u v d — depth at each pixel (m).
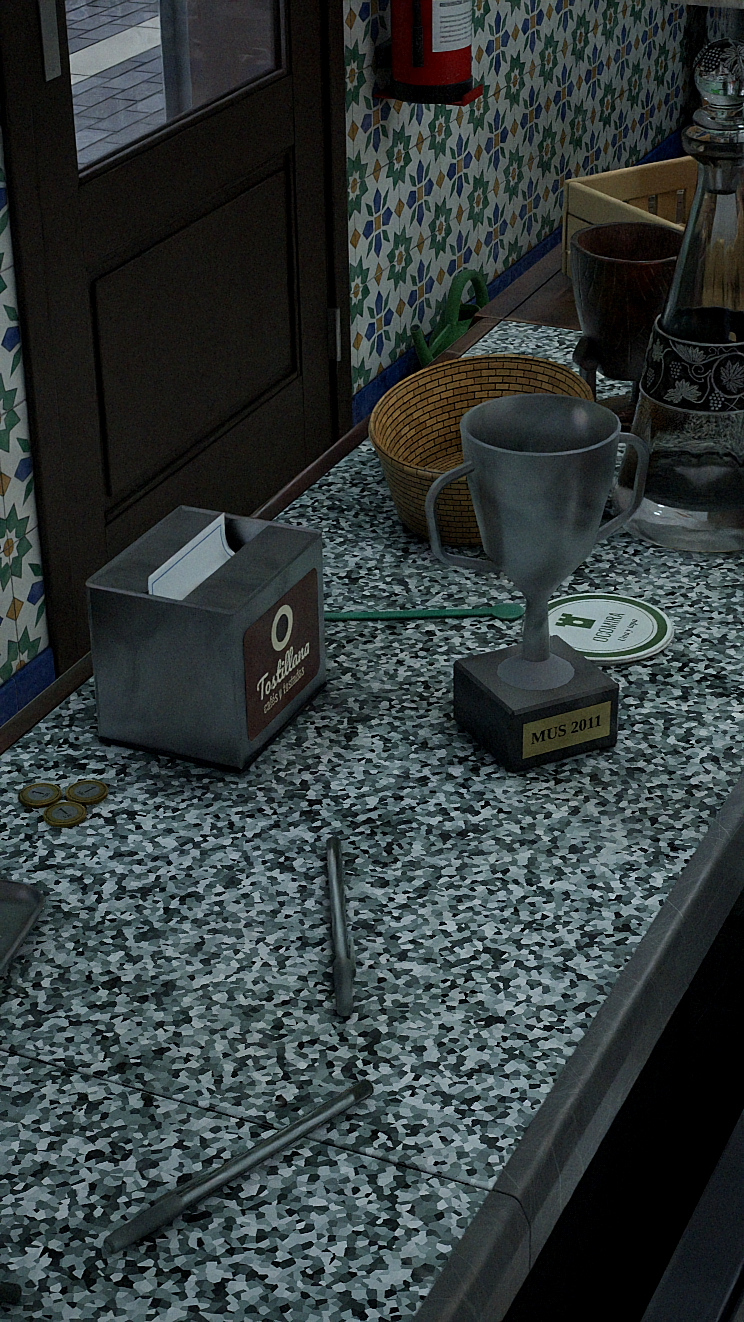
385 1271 0.946
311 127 4.017
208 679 1.274
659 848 1.220
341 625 1.450
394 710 1.354
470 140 4.703
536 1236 1.000
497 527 1.238
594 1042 1.076
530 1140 1.015
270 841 1.232
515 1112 1.033
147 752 1.316
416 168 4.477
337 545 1.552
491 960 1.134
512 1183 0.991
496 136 4.831
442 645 1.424
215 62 4.093
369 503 1.611
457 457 1.666
